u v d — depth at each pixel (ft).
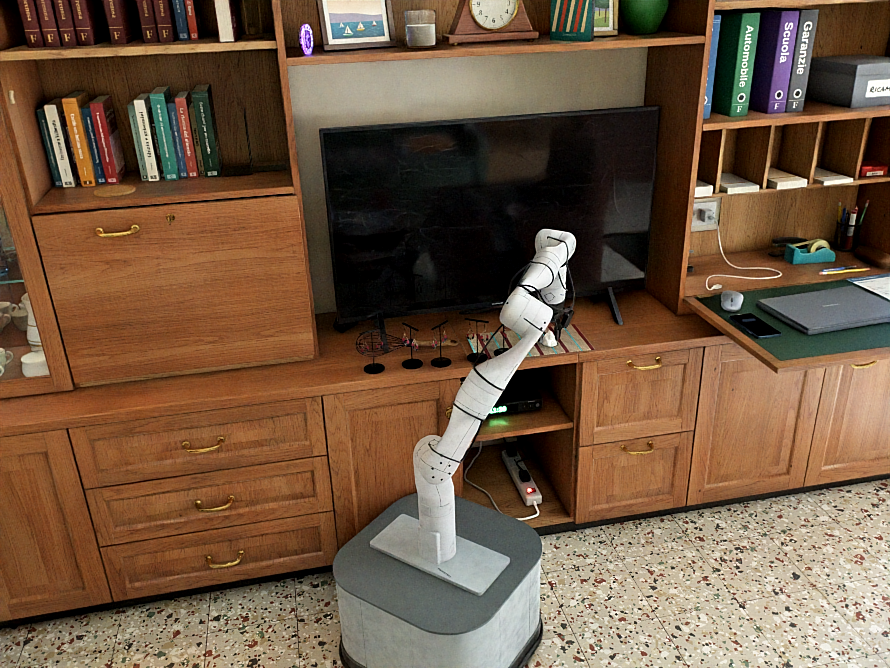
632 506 8.203
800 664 6.783
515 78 7.803
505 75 7.771
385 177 7.077
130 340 6.830
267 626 7.362
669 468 8.127
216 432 6.862
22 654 7.164
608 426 7.743
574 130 7.272
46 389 6.851
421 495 6.376
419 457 6.233
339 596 6.559
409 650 6.190
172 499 7.038
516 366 6.016
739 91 7.405
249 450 7.004
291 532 7.466
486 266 7.638
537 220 7.556
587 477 7.921
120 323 6.751
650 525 8.514
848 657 6.838
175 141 6.920
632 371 7.545
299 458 7.152
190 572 7.411
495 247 7.577
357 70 7.460
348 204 7.106
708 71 7.262
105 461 6.756
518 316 5.880
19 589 7.079
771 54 7.391
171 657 7.066
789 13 7.202
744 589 7.606
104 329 6.743
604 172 7.502
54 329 6.654
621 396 7.610
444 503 6.358
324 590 7.766
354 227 7.204
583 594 7.606
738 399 7.927
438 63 7.590
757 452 8.267
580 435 7.691
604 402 7.610
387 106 7.652
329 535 7.543
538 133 7.211
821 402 8.166
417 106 7.712
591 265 7.875
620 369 7.476
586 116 7.242
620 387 7.564
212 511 6.989
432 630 5.953
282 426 6.967
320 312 8.368
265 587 7.833
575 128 7.266
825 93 7.994
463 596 6.266
